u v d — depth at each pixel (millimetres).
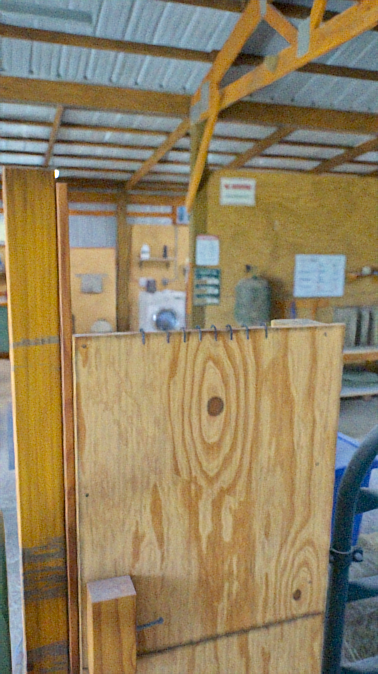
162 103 5040
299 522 1256
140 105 4980
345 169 8293
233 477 1176
